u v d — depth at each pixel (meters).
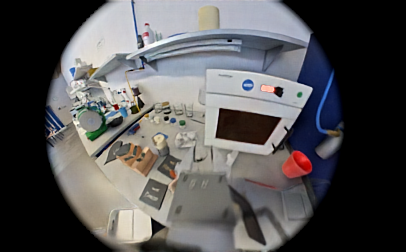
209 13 0.218
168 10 0.304
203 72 0.540
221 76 0.213
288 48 0.200
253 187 0.237
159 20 0.356
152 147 0.434
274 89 0.174
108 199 0.648
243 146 0.347
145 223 0.326
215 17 0.231
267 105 0.211
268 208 0.165
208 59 0.474
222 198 0.068
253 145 0.325
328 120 0.132
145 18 0.349
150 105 0.859
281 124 0.224
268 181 0.240
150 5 0.282
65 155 1.031
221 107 0.273
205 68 0.518
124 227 0.274
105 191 0.720
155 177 0.299
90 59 0.706
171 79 0.643
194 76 0.577
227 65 0.462
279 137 0.255
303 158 0.204
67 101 2.514
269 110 0.217
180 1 0.258
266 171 0.275
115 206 0.606
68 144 1.381
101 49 0.571
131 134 0.530
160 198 0.229
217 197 0.070
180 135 0.445
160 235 0.460
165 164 0.346
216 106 0.277
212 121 0.320
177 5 0.277
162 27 0.388
